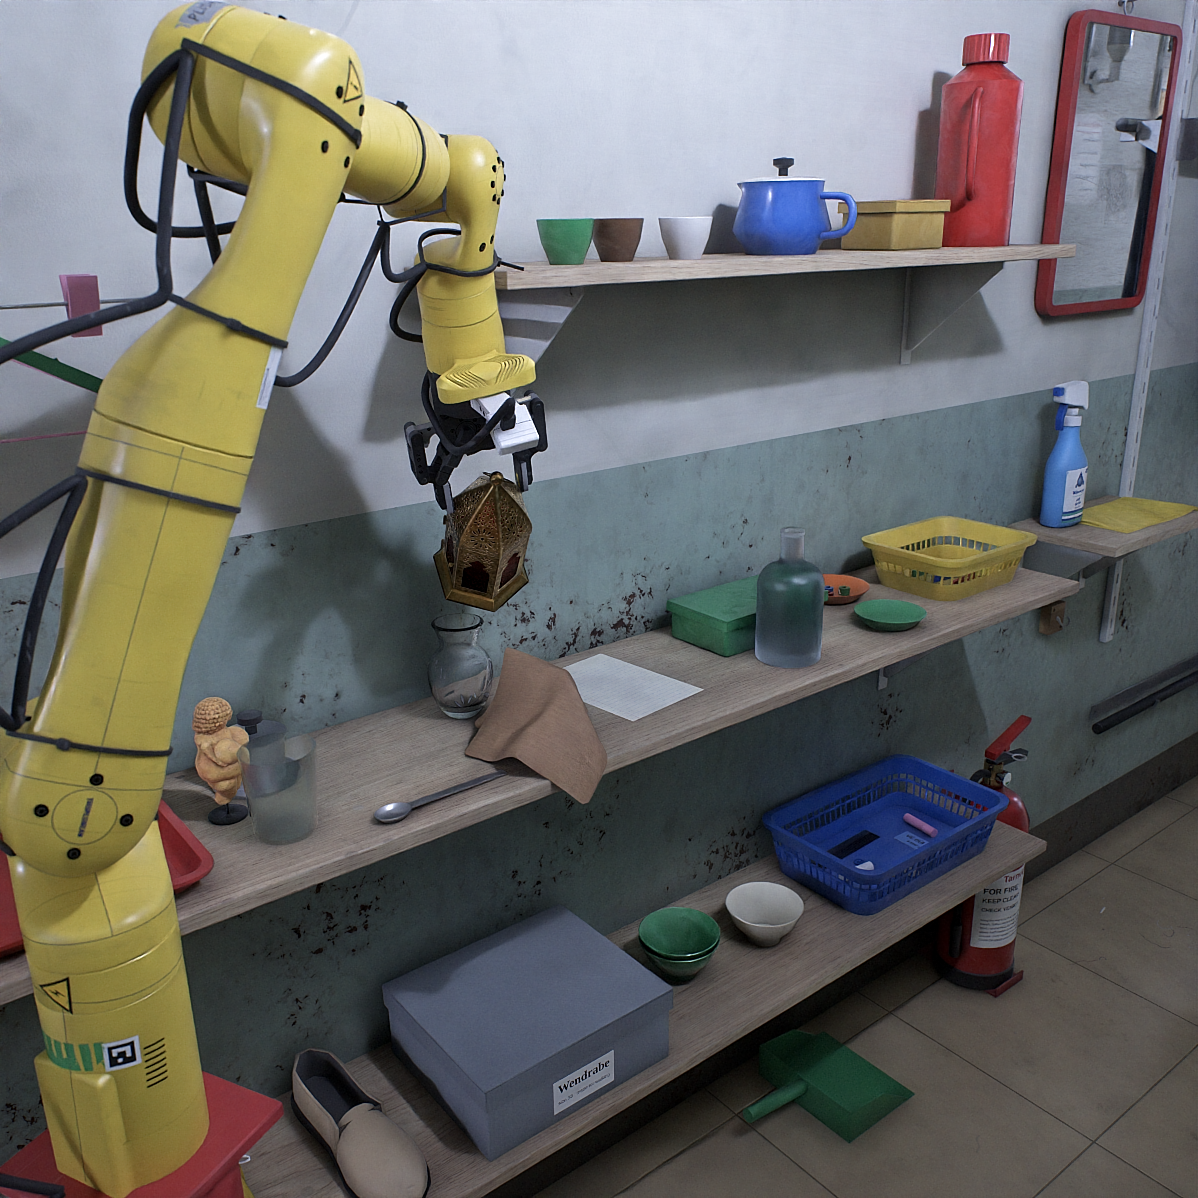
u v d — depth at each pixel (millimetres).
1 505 1016
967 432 1922
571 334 1360
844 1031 2036
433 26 1158
